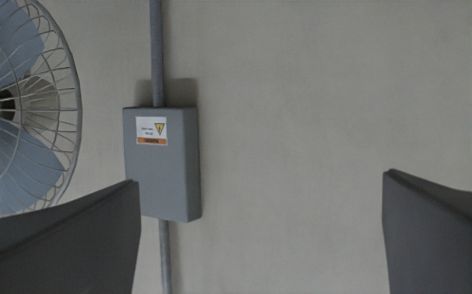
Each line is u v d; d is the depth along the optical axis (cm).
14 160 68.9
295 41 81.4
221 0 90.0
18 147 69.5
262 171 82.6
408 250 7.9
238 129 85.9
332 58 77.7
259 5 85.7
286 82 81.7
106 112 103.3
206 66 90.6
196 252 88.3
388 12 73.2
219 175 87.1
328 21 78.5
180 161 86.6
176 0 95.5
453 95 66.4
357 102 74.7
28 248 5.9
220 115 88.1
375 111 73.0
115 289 8.6
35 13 119.1
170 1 96.3
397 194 8.9
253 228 82.4
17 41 69.3
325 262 74.4
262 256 80.8
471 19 65.8
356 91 75.0
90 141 105.4
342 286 72.0
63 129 110.5
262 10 85.3
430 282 6.5
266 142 82.7
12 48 69.7
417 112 69.3
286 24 82.6
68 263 6.9
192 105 91.6
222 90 88.3
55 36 114.2
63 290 6.6
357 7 76.0
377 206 71.0
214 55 89.8
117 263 8.8
